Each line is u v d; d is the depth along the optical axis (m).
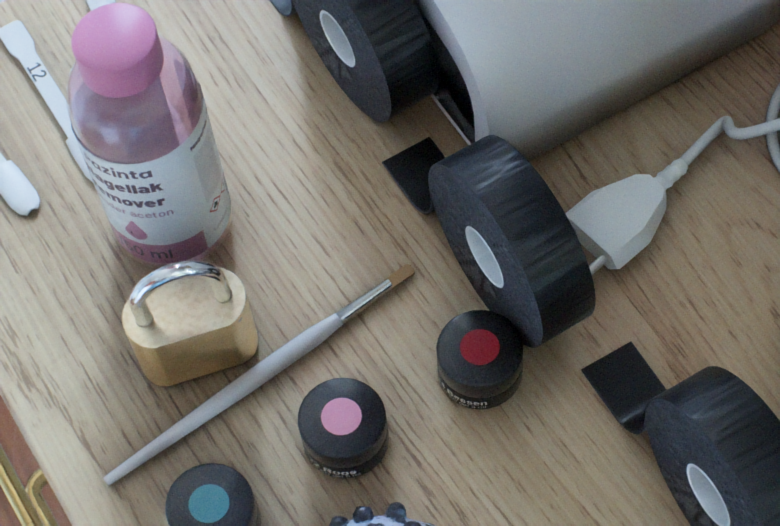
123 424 0.672
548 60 0.687
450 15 0.673
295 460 0.665
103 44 0.594
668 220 0.719
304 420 0.647
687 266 0.707
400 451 0.667
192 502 0.629
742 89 0.752
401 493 0.658
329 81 0.755
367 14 0.676
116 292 0.702
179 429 0.664
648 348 0.689
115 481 0.660
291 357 0.680
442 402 0.677
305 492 0.658
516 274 0.634
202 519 0.626
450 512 0.654
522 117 0.698
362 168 0.732
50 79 0.752
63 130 0.740
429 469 0.663
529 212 0.626
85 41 0.595
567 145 0.737
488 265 0.675
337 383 0.654
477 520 0.652
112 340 0.691
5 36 0.765
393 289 0.703
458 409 0.676
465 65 0.681
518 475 0.661
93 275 0.706
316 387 0.654
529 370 0.684
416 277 0.705
